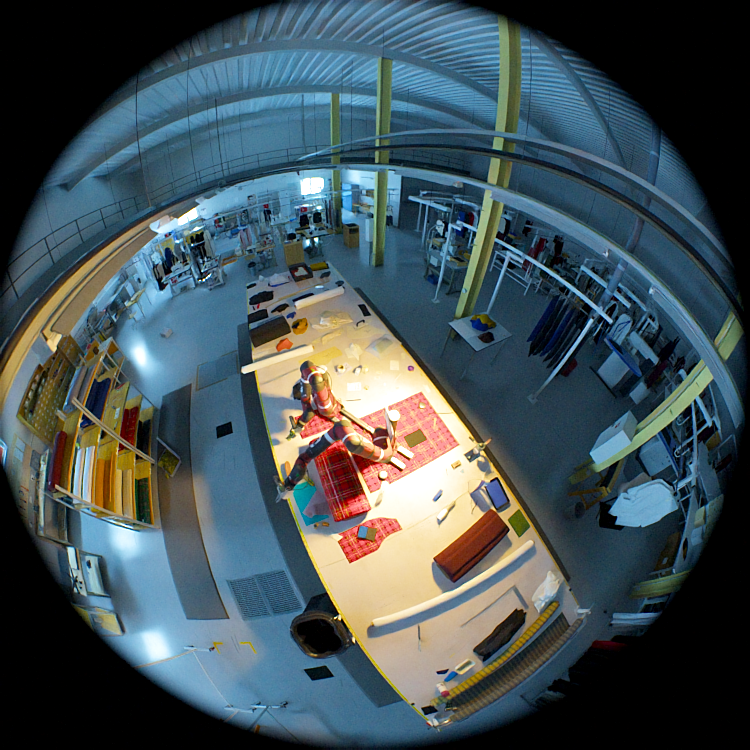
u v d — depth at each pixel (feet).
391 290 18.164
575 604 2.517
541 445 9.556
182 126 10.429
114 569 3.285
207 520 6.988
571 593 2.890
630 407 10.571
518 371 12.827
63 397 6.888
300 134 28.058
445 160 42.830
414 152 39.174
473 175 44.364
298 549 6.828
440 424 7.347
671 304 2.019
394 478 6.202
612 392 11.309
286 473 6.173
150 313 17.475
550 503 7.532
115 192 12.267
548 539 6.401
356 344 9.653
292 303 11.731
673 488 2.143
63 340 7.715
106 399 5.761
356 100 17.937
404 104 18.769
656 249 13.423
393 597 3.961
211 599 4.602
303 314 11.065
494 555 4.494
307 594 5.626
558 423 10.316
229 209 33.623
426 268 19.416
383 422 7.393
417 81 10.479
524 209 5.292
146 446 8.135
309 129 27.832
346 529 5.225
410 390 8.233
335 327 10.326
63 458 2.491
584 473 7.060
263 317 10.935
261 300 11.912
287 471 6.089
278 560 6.438
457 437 7.033
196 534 6.428
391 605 3.803
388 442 5.543
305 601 5.415
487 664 1.988
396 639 3.072
